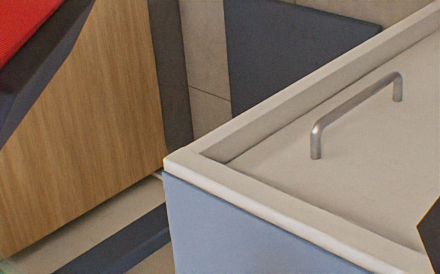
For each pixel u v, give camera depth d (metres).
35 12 0.060
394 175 0.638
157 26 1.447
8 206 1.285
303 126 0.723
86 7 0.070
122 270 1.082
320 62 1.247
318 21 1.210
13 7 0.058
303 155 0.677
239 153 0.689
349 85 0.798
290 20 1.253
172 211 0.656
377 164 0.655
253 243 0.589
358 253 0.512
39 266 1.373
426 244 0.085
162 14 1.447
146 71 1.430
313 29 1.226
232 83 1.431
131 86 1.413
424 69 0.815
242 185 0.592
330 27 1.198
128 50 1.379
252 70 1.375
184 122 1.595
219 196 0.601
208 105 1.548
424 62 0.830
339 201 0.611
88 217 1.498
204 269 0.661
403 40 0.857
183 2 1.461
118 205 1.527
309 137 0.704
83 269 1.058
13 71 0.051
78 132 1.351
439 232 0.083
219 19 1.408
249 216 0.577
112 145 1.425
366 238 0.523
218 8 1.397
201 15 1.440
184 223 0.650
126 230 1.132
